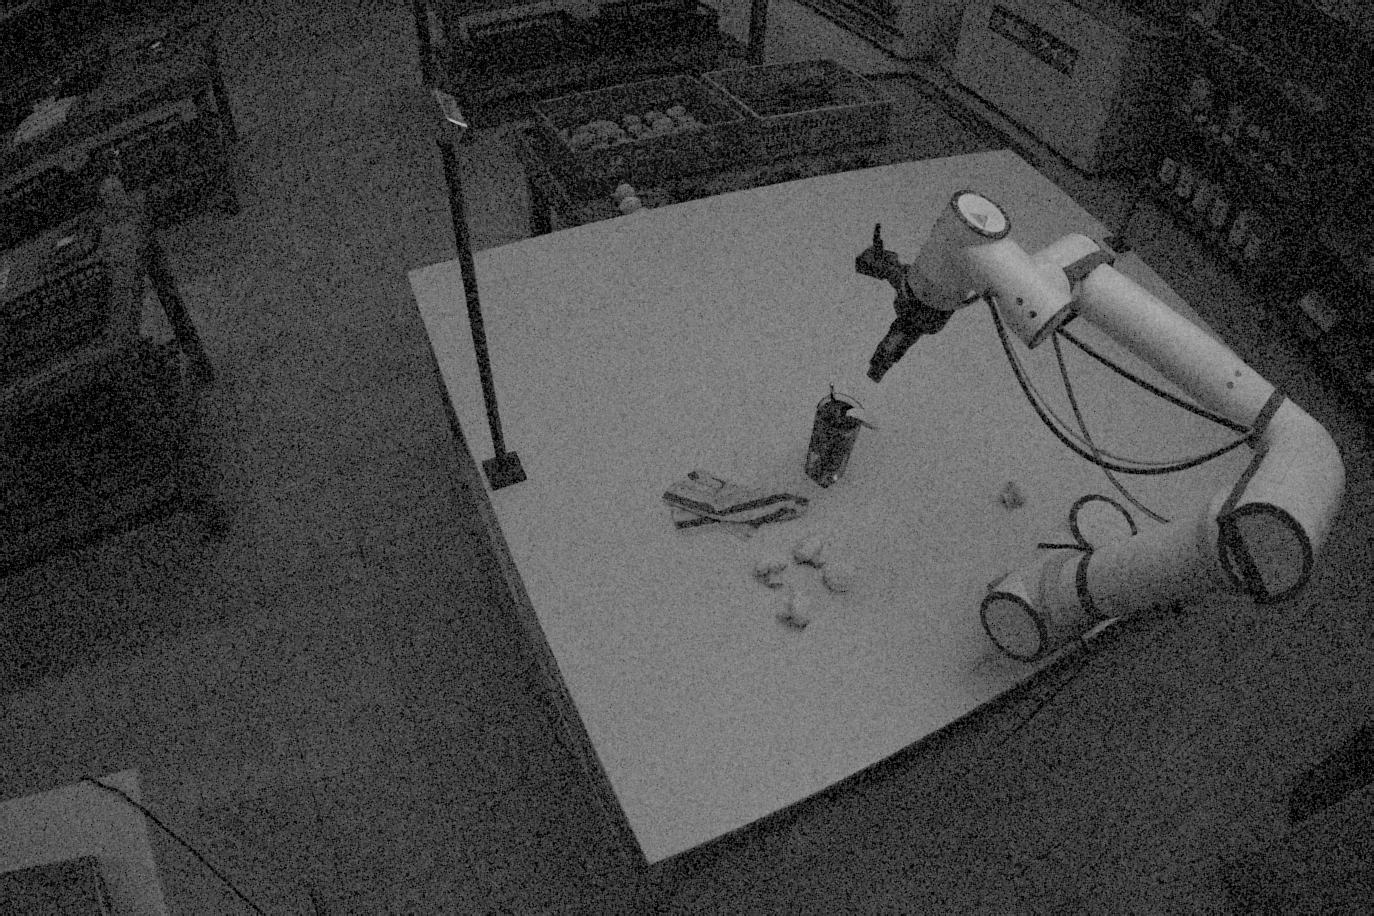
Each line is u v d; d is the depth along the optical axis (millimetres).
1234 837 1544
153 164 3047
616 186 2206
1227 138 2818
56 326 1590
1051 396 1503
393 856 1604
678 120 2399
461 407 1454
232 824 1609
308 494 2232
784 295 1663
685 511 1318
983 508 1329
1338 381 2684
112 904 793
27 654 1825
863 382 1509
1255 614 1977
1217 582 683
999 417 1462
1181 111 3000
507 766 1762
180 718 1768
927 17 4047
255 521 2166
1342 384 2673
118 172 2981
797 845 1649
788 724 1092
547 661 1710
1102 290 839
